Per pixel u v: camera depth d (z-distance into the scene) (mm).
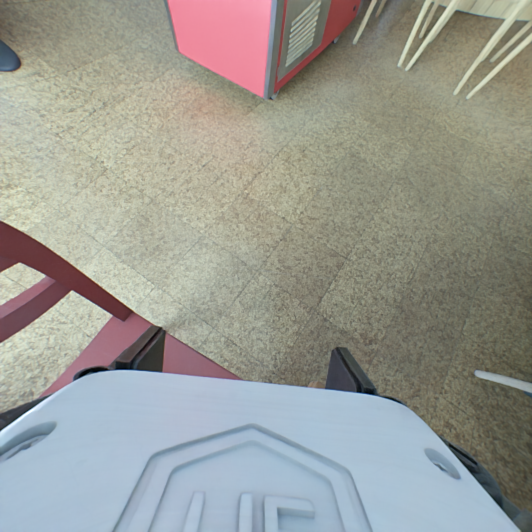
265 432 62
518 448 1101
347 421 68
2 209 1240
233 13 1294
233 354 1109
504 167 1705
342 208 1447
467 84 1990
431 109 1857
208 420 62
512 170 1700
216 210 1359
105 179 1359
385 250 1376
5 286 1116
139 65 1706
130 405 63
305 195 1454
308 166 1533
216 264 1249
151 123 1532
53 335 1060
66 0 1782
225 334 1135
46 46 1636
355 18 2176
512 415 1140
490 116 1878
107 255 1209
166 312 1143
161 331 135
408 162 1632
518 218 1556
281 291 1233
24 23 1661
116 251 1221
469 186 1615
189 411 64
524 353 1246
